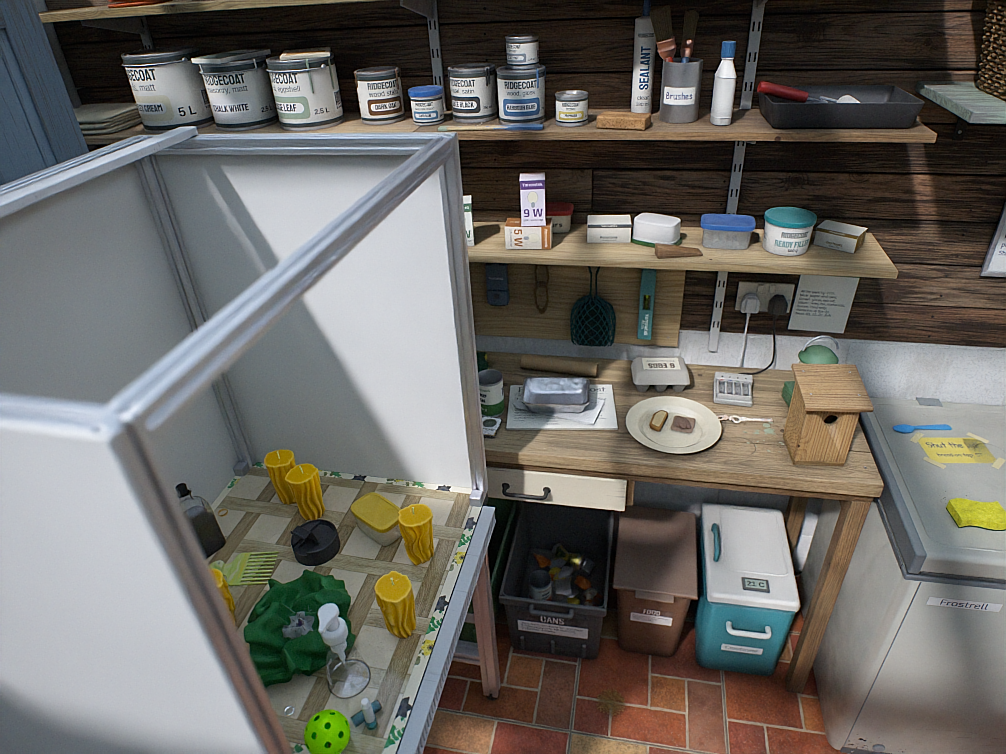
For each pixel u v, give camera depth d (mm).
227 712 627
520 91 1454
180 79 1604
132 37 1761
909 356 1818
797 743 1846
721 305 1834
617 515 2377
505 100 1479
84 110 1751
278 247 1339
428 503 1556
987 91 1306
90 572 538
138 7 1465
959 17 1375
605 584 2004
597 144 1677
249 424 1647
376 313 1376
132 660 612
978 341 1755
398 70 1562
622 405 1786
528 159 1733
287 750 712
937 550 1353
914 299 1729
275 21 1666
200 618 551
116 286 1253
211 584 561
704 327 1898
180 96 1619
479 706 1993
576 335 1923
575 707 1976
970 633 1448
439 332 1367
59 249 1122
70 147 1303
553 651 2095
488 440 1685
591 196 1755
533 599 1971
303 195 1262
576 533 2387
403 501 1566
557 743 1886
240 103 1591
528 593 2227
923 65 1437
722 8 1458
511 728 1931
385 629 1268
